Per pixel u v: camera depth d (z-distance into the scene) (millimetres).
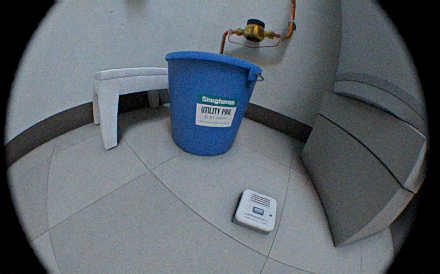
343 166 200
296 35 407
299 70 484
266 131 619
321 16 264
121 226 138
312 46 387
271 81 593
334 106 262
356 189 138
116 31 294
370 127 123
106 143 273
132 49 415
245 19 506
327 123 300
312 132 387
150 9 342
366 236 91
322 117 332
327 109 299
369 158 121
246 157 384
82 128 339
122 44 358
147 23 387
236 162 353
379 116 96
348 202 149
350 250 97
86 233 93
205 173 295
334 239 137
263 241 164
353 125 180
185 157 334
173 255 128
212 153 352
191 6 494
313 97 492
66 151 210
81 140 279
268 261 131
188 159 329
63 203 102
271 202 212
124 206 171
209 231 175
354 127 176
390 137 67
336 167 226
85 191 156
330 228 168
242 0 443
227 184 276
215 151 351
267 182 298
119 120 456
